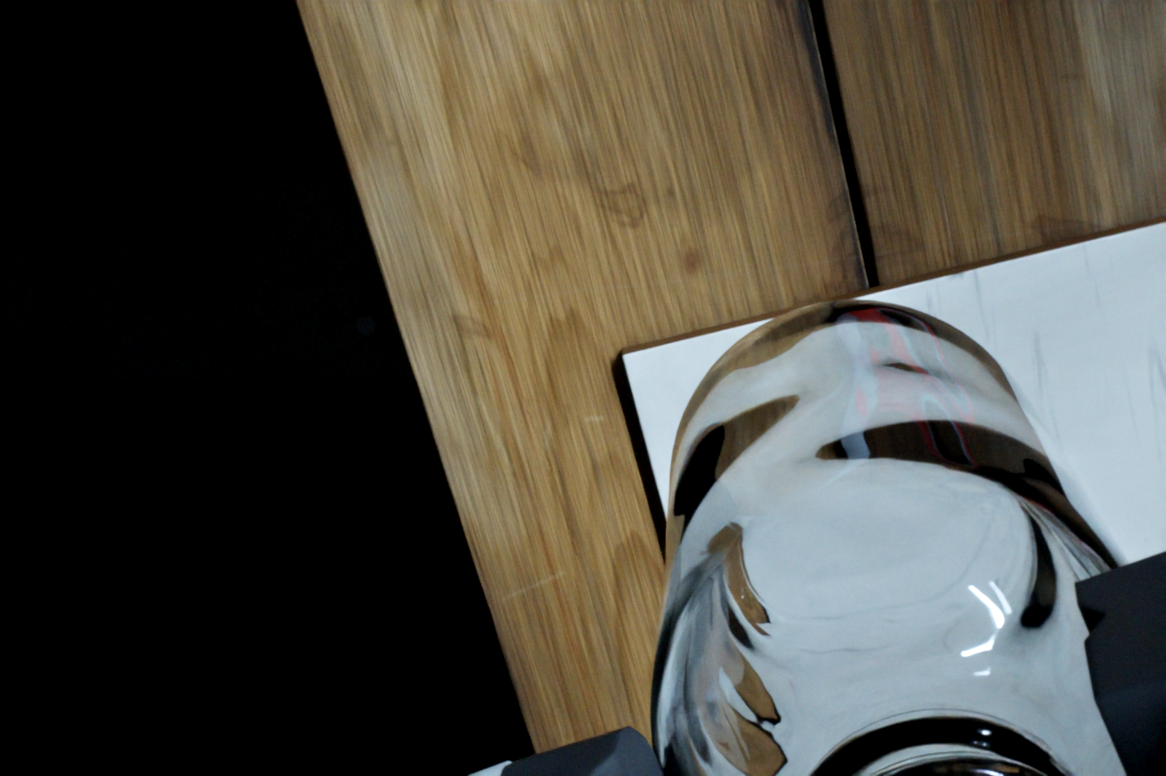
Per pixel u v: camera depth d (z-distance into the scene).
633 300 0.496
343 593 1.508
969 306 0.490
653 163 0.482
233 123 1.343
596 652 0.539
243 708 1.552
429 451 1.458
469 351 0.503
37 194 1.045
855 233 0.489
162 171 1.357
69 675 1.541
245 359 1.415
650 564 0.528
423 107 0.476
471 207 0.487
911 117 0.476
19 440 1.457
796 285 0.494
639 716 0.548
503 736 1.450
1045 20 0.466
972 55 0.470
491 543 0.525
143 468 1.466
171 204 1.367
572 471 0.516
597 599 0.532
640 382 0.499
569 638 0.537
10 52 1.102
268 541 1.490
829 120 0.477
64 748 1.562
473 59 0.471
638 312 0.498
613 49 0.470
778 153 0.480
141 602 1.513
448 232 0.489
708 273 0.493
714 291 0.495
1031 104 0.475
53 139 1.075
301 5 0.466
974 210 0.486
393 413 1.445
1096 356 0.495
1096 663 0.105
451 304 0.497
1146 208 0.485
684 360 0.497
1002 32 0.467
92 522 1.485
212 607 1.514
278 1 1.308
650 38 0.469
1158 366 0.496
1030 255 0.485
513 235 0.490
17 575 1.504
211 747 1.568
